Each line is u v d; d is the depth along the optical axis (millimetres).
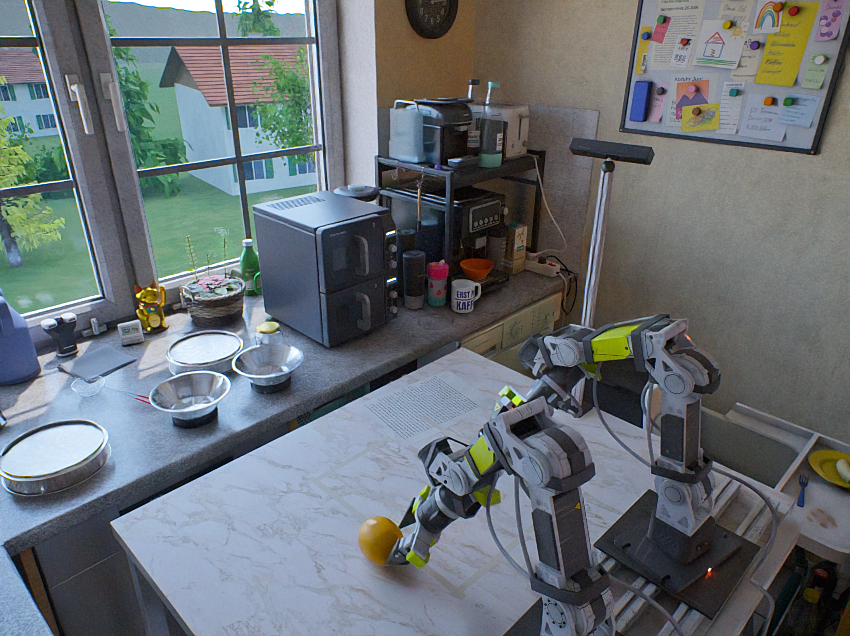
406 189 2309
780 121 1842
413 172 2502
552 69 2312
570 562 813
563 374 1141
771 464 1796
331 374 1769
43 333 1872
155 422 1554
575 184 2388
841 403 1973
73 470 1334
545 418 850
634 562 1061
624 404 2180
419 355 1933
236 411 1599
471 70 2563
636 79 2099
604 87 2195
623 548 1087
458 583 1062
